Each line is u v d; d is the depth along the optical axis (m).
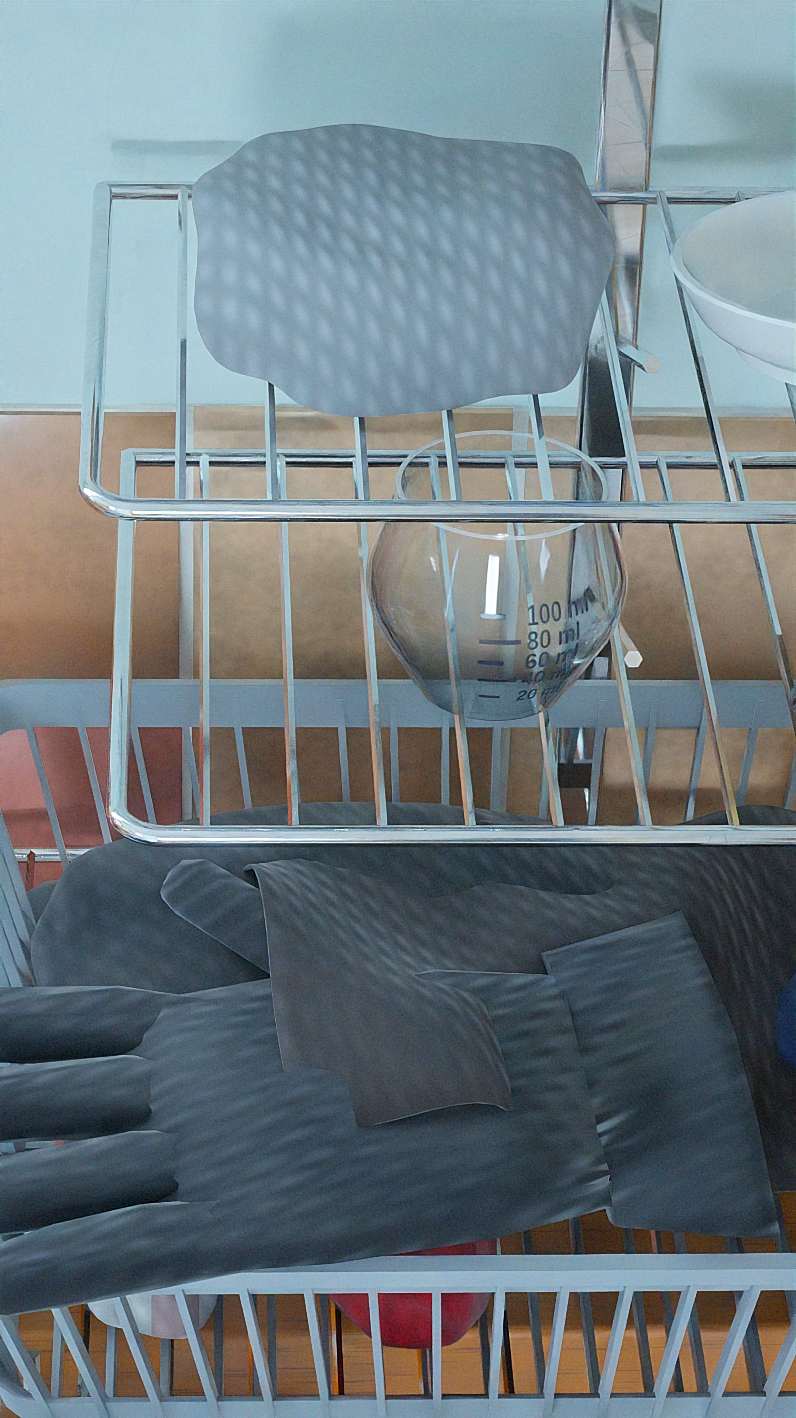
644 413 1.093
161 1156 0.886
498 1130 0.890
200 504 0.873
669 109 1.041
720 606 1.127
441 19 1.023
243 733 1.145
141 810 1.160
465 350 0.901
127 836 0.911
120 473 1.051
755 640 1.134
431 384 0.907
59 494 1.094
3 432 1.082
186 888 0.954
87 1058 0.908
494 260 0.897
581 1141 0.895
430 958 0.946
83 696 1.085
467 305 0.896
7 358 1.077
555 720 1.095
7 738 1.142
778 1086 0.960
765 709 1.097
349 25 1.023
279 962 0.921
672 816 1.171
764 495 1.105
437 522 0.878
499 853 0.990
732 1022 0.962
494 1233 0.878
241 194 0.910
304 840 0.910
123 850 1.000
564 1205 0.883
